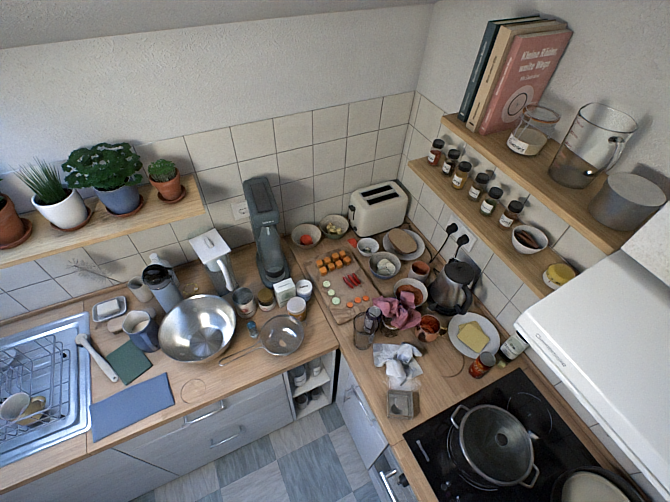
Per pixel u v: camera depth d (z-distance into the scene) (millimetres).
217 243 1245
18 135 884
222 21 884
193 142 1104
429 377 1205
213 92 1027
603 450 1058
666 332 484
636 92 716
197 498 1679
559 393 1164
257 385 1261
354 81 1210
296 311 1262
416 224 1661
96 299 1352
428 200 1510
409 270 1513
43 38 735
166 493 1686
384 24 1109
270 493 1706
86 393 1117
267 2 775
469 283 1241
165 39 880
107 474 1241
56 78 836
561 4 792
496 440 931
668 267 496
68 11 595
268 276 1392
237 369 1195
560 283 895
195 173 1186
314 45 1060
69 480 1136
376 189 1586
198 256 1207
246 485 1723
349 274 1463
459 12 1056
